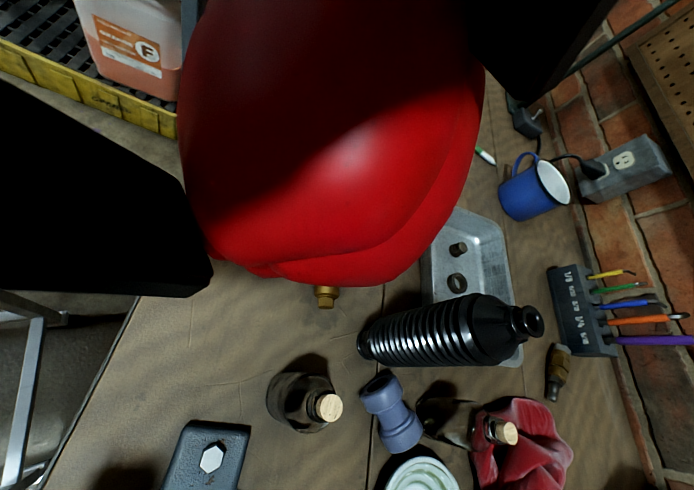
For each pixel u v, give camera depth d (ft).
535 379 1.363
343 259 0.181
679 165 1.729
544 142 2.415
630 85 2.119
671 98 1.804
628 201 1.883
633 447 1.489
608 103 2.210
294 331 0.956
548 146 2.421
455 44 0.167
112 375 0.721
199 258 0.219
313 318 1.000
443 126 0.165
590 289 1.563
